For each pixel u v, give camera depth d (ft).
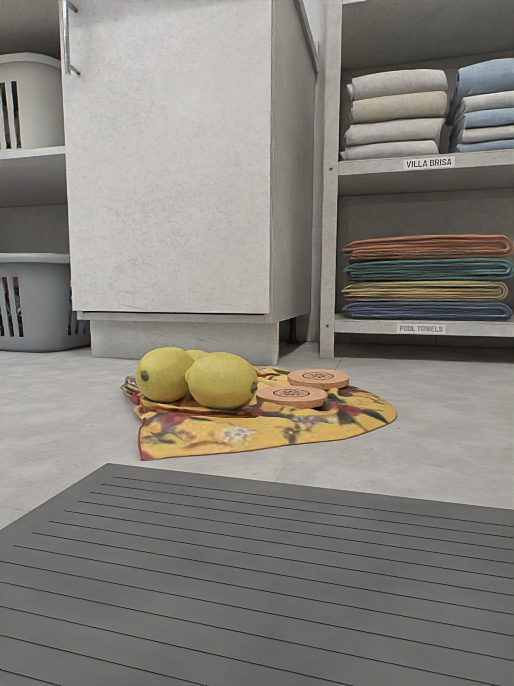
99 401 2.265
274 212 3.135
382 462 1.462
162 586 0.813
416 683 0.614
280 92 3.185
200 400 1.852
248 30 2.939
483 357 3.851
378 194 4.669
